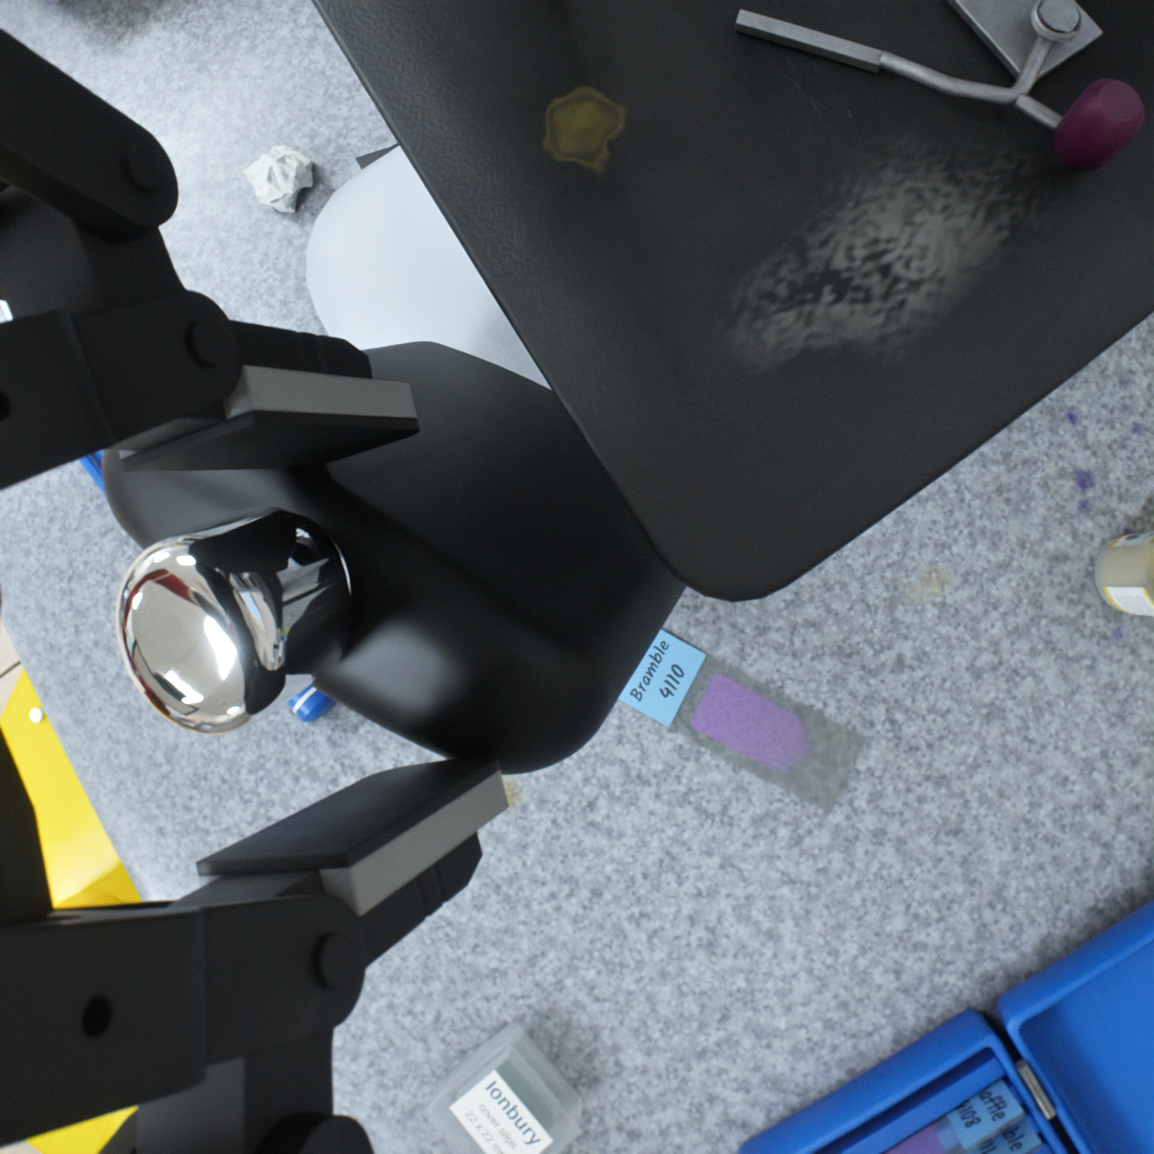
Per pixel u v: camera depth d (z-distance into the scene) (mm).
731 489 124
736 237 134
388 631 125
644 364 130
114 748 294
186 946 62
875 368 127
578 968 265
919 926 260
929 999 253
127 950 58
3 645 1073
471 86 144
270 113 358
